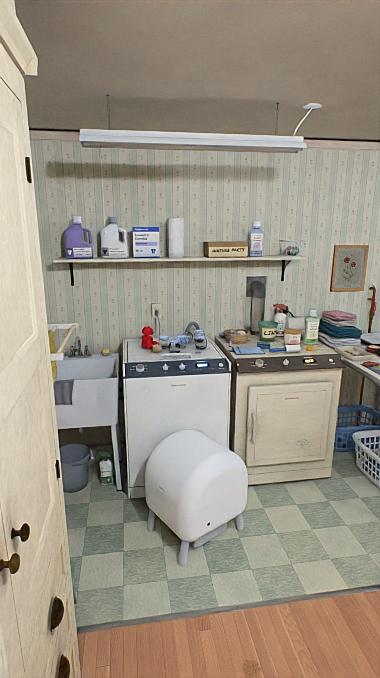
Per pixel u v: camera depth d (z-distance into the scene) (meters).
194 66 1.682
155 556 2.217
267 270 3.207
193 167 2.919
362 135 2.903
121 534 2.378
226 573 2.106
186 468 2.104
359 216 3.205
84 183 2.838
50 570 1.124
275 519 2.500
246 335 2.909
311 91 1.986
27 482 0.956
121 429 3.357
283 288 3.267
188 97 2.072
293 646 1.736
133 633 1.793
